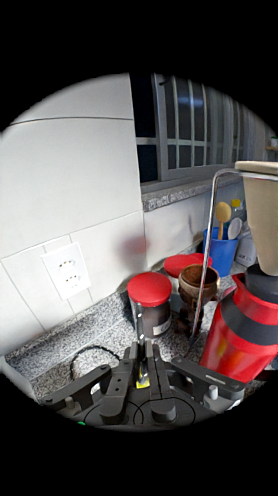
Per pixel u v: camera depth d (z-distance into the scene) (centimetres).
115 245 39.0
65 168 26.2
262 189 11.6
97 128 26.9
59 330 34.2
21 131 19.8
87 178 29.3
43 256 28.3
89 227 33.2
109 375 11.6
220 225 47.8
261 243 14.5
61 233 29.7
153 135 170.2
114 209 35.4
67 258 31.4
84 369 35.2
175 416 6.6
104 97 25.3
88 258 35.4
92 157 28.4
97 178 30.5
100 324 41.9
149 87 143.5
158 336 40.4
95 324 40.6
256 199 12.7
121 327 44.9
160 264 53.2
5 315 27.2
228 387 7.9
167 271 42.2
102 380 11.3
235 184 73.6
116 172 32.6
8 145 19.5
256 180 11.8
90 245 34.6
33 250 27.3
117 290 44.2
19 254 25.9
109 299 41.5
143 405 7.8
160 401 7.1
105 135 28.3
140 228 42.6
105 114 26.7
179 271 41.0
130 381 10.0
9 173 21.1
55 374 34.1
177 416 6.6
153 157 181.2
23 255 26.4
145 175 183.0
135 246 43.6
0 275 24.8
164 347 38.6
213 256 55.6
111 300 41.5
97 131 27.1
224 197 69.7
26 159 21.9
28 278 28.2
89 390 9.9
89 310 38.8
